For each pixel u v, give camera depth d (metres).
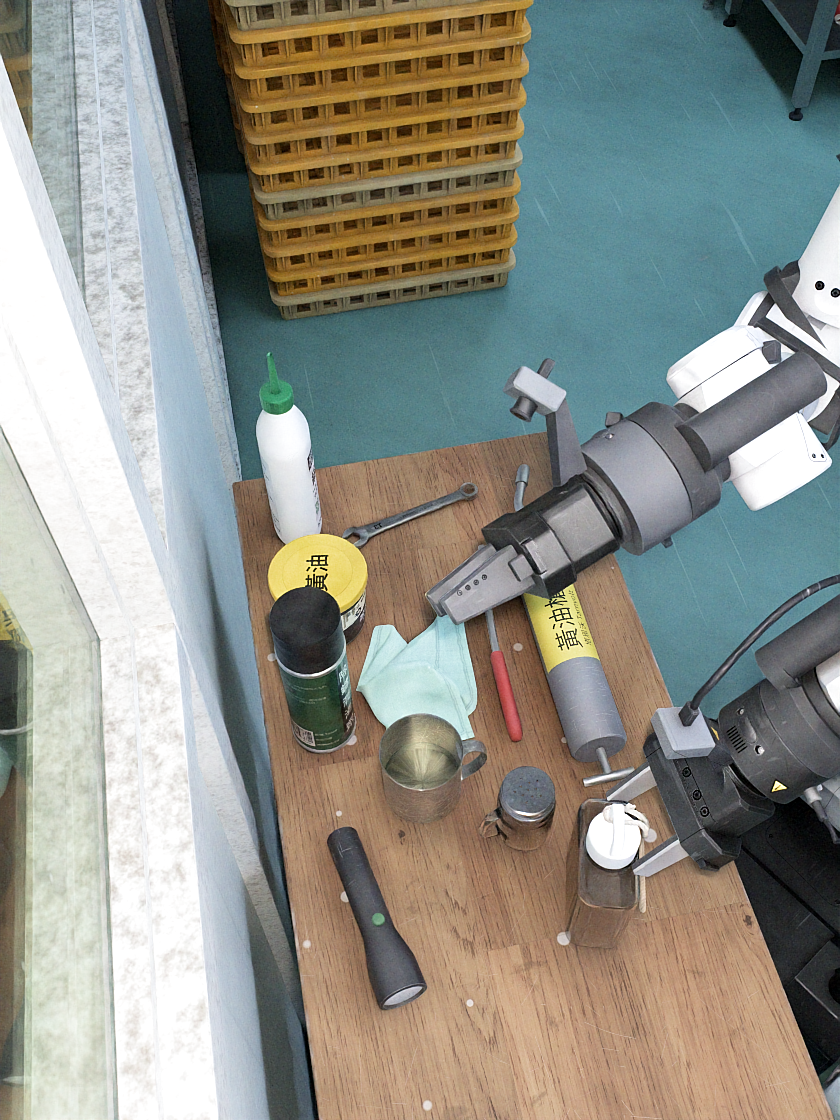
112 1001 0.606
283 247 2.515
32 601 0.704
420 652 1.185
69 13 1.216
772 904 1.646
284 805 1.096
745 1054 0.956
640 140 3.119
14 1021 1.745
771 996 0.984
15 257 0.505
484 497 1.325
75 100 1.126
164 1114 0.573
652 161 3.060
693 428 0.727
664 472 0.746
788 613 2.178
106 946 0.619
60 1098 0.578
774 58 3.358
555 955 1.007
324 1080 0.948
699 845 0.873
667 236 2.868
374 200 2.474
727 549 2.272
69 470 0.619
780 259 2.808
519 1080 0.946
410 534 1.294
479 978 0.996
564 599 1.168
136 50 1.458
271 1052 1.110
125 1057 0.576
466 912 1.031
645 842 1.069
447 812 1.083
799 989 1.559
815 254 0.969
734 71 3.319
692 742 0.816
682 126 3.156
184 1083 0.581
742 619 2.171
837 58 3.352
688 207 2.938
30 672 0.730
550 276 2.782
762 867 1.681
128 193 1.034
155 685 0.723
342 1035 0.969
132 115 1.159
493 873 1.053
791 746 0.826
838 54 3.021
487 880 1.049
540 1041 0.964
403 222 2.539
